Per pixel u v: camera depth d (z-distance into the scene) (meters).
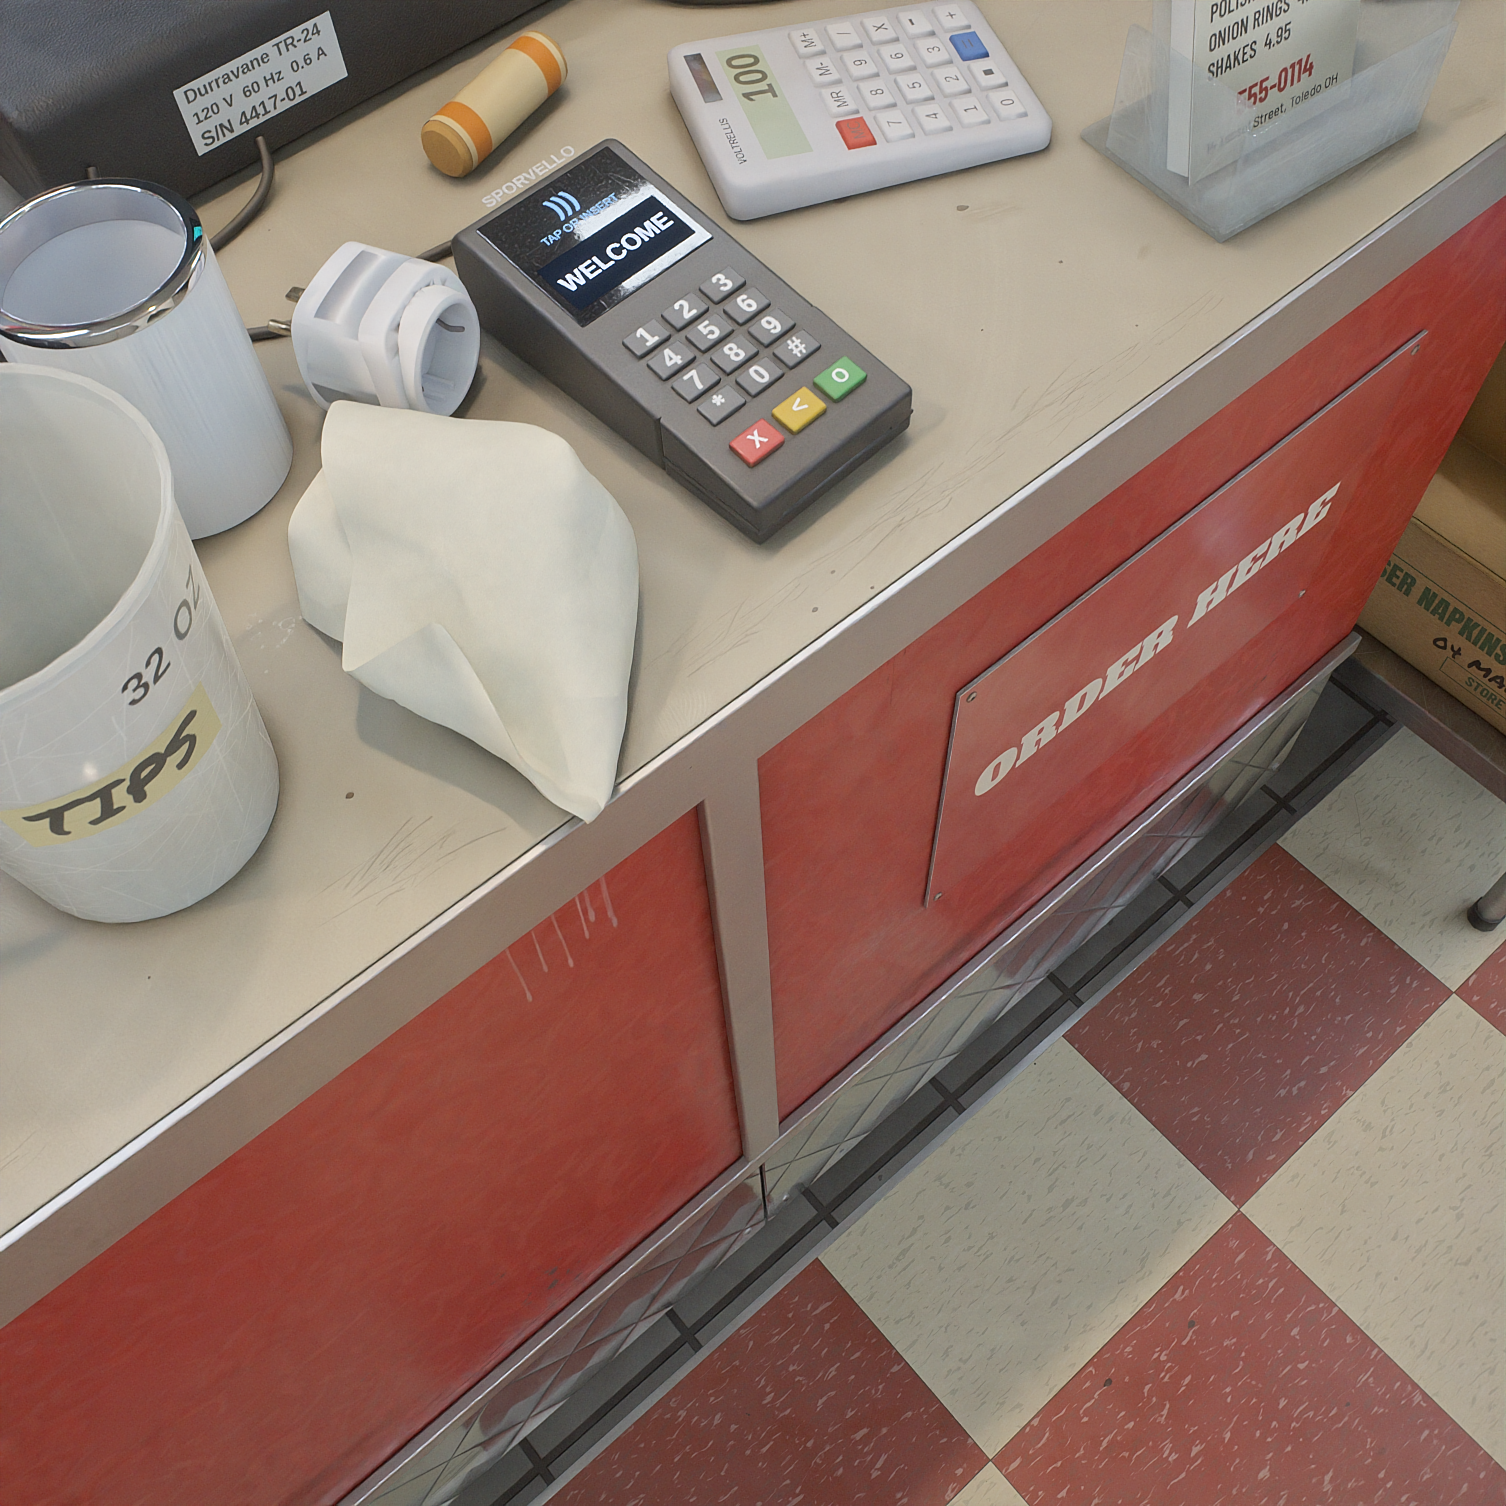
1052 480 0.554
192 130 0.617
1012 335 0.590
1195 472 0.740
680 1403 1.248
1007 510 0.546
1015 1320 1.273
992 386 0.576
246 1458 0.765
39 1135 0.437
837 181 0.623
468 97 0.634
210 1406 0.686
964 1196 1.328
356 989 0.458
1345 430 0.849
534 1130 0.730
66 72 0.580
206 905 0.474
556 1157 0.778
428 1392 0.906
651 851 0.608
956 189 0.634
